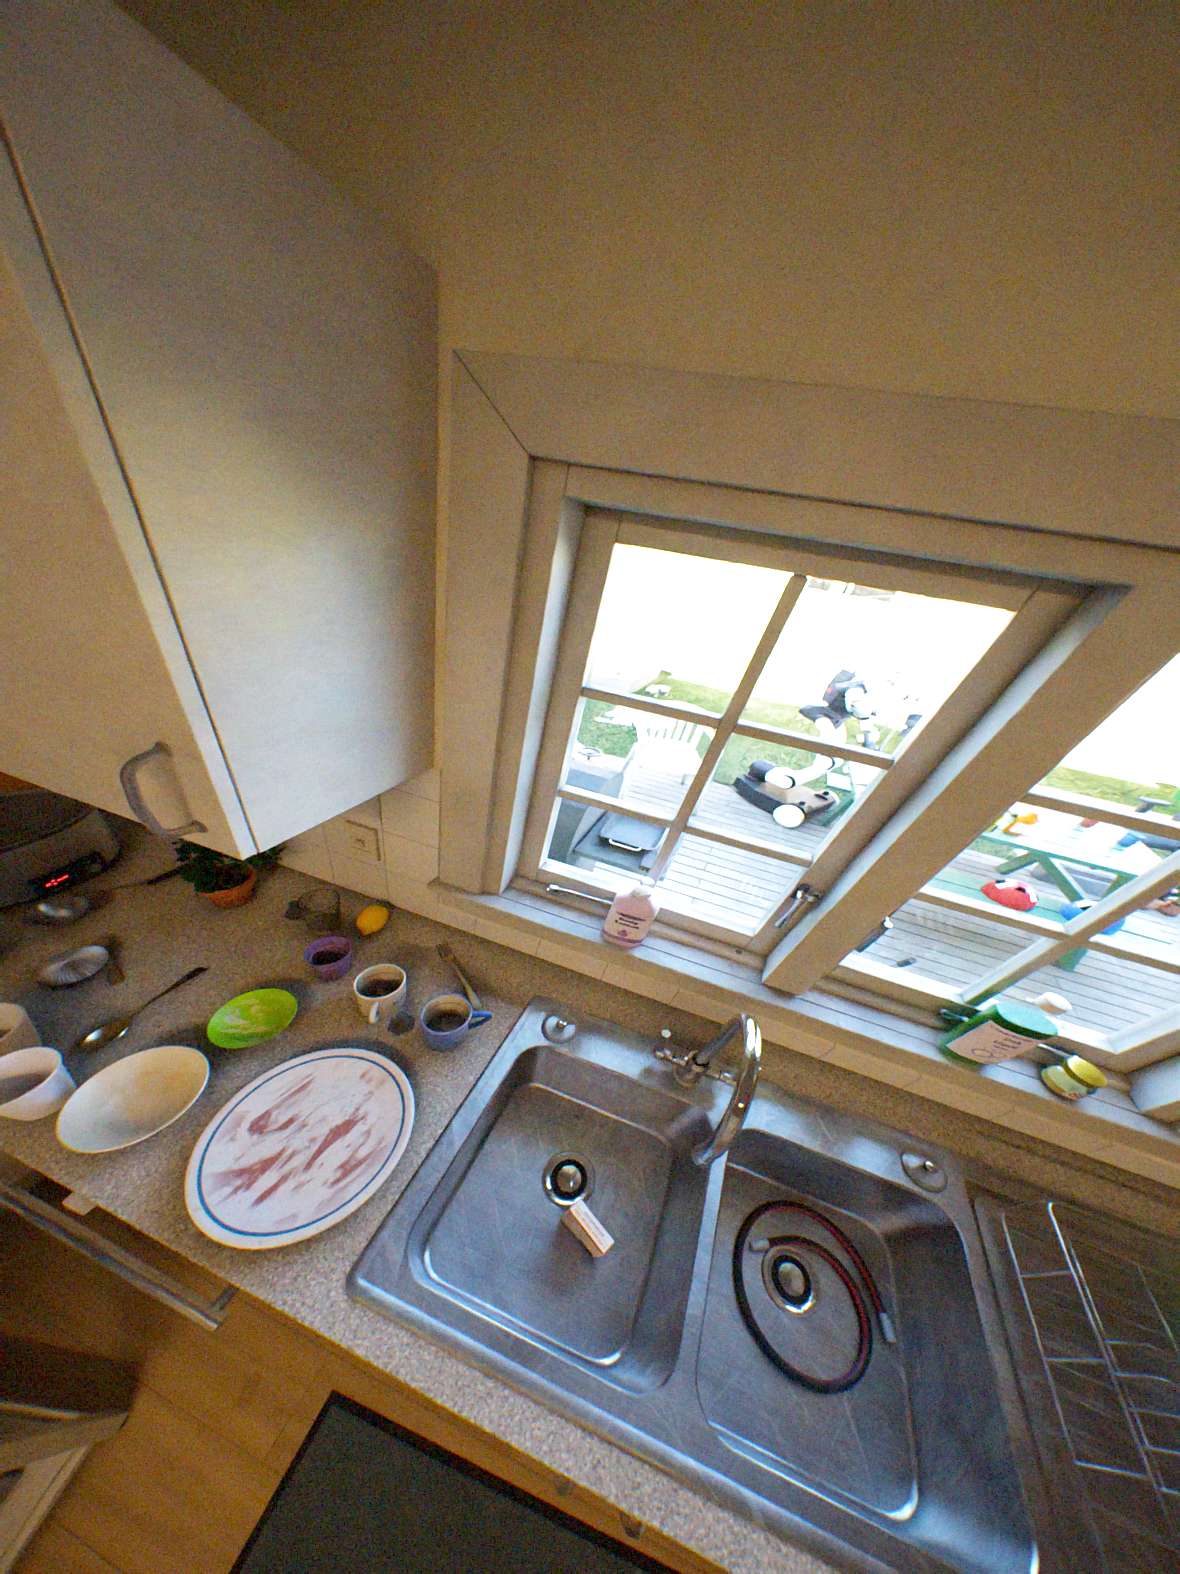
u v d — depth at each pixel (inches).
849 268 14.03
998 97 11.74
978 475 15.18
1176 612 16.01
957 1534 20.73
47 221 9.50
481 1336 21.35
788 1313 27.83
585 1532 33.45
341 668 21.13
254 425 14.14
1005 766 20.49
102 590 13.90
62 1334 37.55
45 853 36.54
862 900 26.95
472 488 20.28
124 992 32.72
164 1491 32.45
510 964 39.88
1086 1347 24.32
